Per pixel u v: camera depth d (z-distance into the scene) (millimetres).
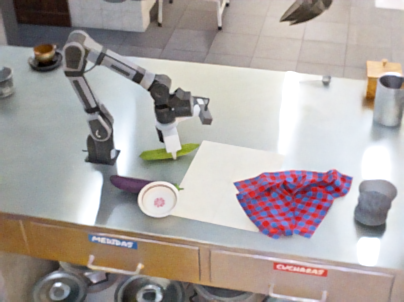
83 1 4711
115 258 2019
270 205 1994
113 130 2107
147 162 2176
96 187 2083
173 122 2086
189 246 1925
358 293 1894
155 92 1998
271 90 2500
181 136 2283
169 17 4938
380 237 1899
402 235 1903
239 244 1886
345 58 4450
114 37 4711
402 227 1929
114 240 1970
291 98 2457
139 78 1983
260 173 2117
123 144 2253
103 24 4793
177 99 2023
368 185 2063
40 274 2612
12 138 2287
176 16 4949
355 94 2474
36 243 2056
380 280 1845
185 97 2031
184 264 1970
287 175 2115
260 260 1893
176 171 2139
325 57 4462
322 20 4879
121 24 4763
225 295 2477
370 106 2412
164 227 1943
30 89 2528
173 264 1980
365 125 2322
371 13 4966
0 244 2098
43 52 2694
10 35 3522
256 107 2414
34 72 2624
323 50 4535
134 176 2122
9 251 2116
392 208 1992
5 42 3327
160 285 2420
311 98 2455
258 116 2370
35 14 4830
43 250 2069
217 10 4686
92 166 2164
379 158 2179
